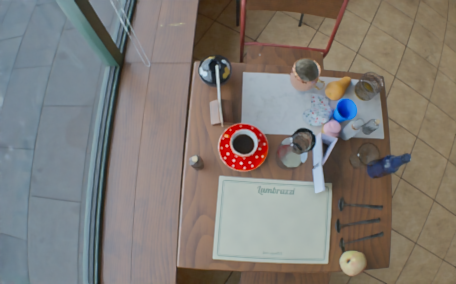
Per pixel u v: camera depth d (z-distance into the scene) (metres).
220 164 0.993
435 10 2.060
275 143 1.010
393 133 1.795
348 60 1.912
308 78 1.062
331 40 1.355
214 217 0.953
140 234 1.049
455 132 1.800
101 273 1.010
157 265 1.023
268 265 0.917
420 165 1.745
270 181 0.976
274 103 1.040
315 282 1.168
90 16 0.876
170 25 1.252
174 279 1.012
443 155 1.760
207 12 1.992
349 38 1.954
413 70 1.905
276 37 1.946
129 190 1.086
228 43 1.932
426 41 1.971
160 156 1.117
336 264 0.915
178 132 1.139
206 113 1.034
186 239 0.935
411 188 1.711
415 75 1.896
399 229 1.651
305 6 1.202
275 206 0.958
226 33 1.951
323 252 0.922
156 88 1.181
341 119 0.970
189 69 1.201
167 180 1.096
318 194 0.966
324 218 0.948
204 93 1.051
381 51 1.935
